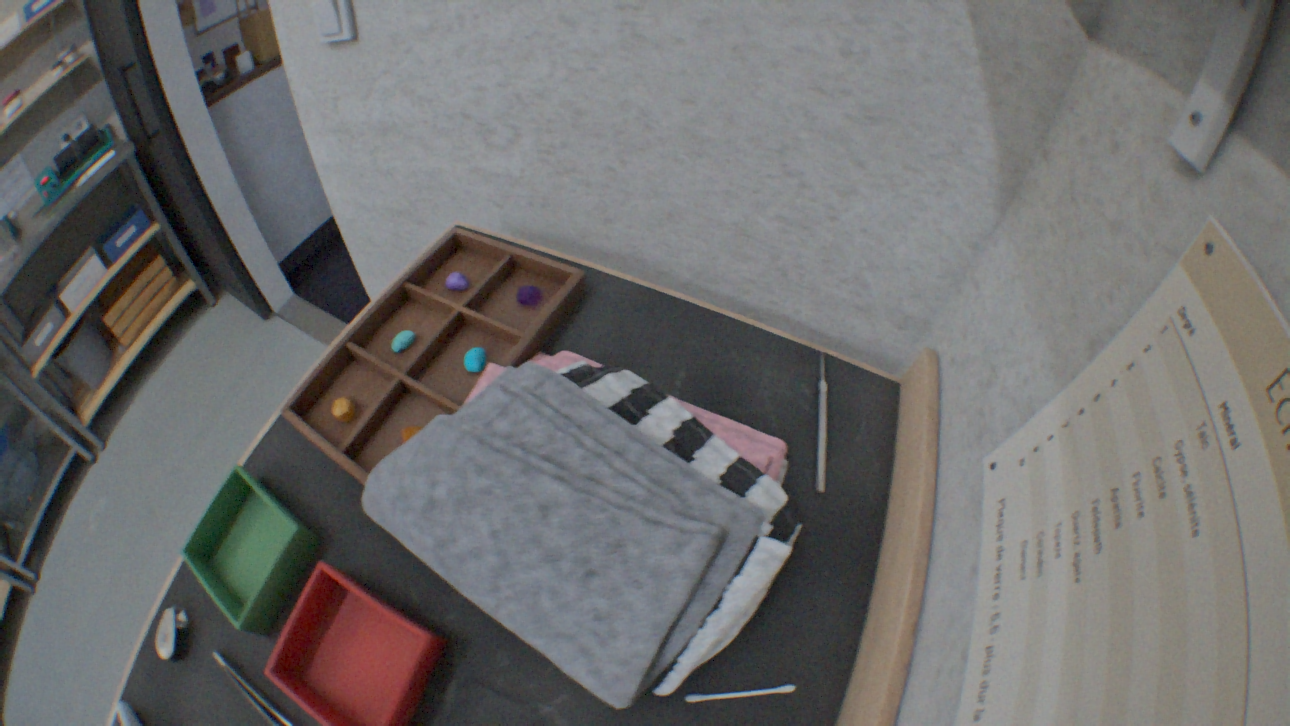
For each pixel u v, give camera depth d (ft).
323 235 5.719
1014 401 0.771
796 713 0.787
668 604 0.754
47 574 1.704
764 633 0.907
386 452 1.073
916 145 1.021
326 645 0.750
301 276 5.322
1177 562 0.235
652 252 1.713
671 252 1.676
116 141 2.801
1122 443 0.407
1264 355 0.166
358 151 1.906
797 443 1.220
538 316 1.397
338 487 1.012
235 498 0.883
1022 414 0.726
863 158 1.123
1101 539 0.386
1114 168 0.517
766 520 0.939
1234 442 0.198
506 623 0.821
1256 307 0.183
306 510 0.956
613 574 0.796
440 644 0.796
